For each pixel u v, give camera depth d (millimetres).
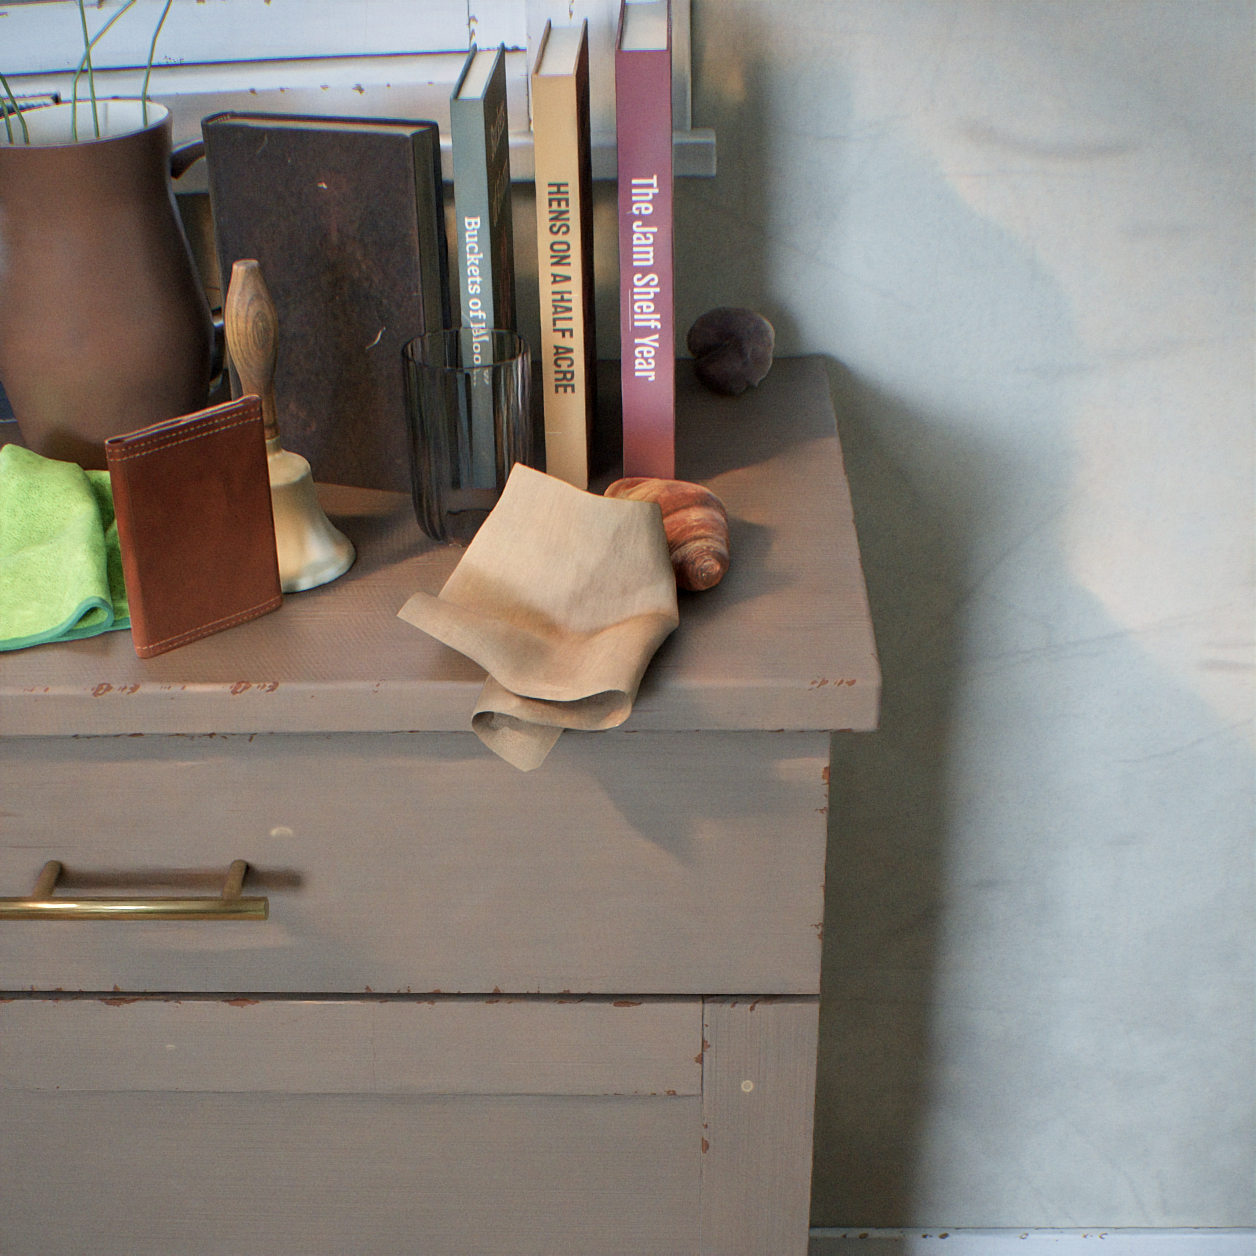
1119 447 1393
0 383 1303
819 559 1091
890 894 1601
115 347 1149
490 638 976
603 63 1266
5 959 1118
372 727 1009
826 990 1654
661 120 1058
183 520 1007
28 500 1113
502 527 1035
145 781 1051
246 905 1038
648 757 1026
